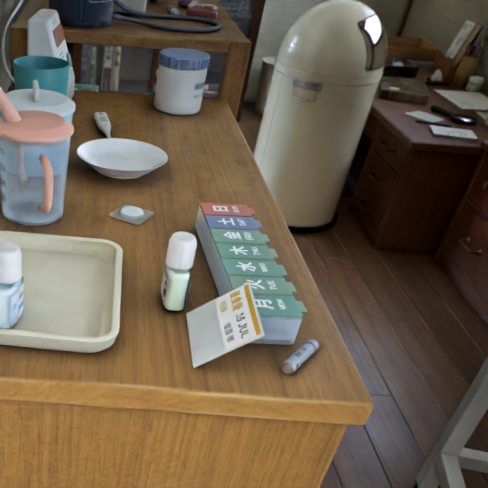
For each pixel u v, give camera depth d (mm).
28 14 1199
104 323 551
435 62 2958
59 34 1001
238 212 689
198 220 707
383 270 2301
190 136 970
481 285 2086
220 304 550
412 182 2271
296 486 572
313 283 638
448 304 2137
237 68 1125
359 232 2538
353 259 2356
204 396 500
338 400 498
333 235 2506
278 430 530
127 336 551
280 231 727
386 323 2026
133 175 811
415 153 2207
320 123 2255
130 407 511
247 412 508
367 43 2113
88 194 782
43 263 630
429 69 3010
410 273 2293
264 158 2441
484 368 1254
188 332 560
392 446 1587
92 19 1120
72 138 937
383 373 1820
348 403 497
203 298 606
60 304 573
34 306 568
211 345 520
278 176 2419
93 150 864
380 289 2193
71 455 562
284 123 2316
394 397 1738
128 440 547
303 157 2338
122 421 533
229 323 523
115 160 855
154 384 502
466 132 2239
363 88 2193
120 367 516
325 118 2242
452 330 2013
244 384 507
